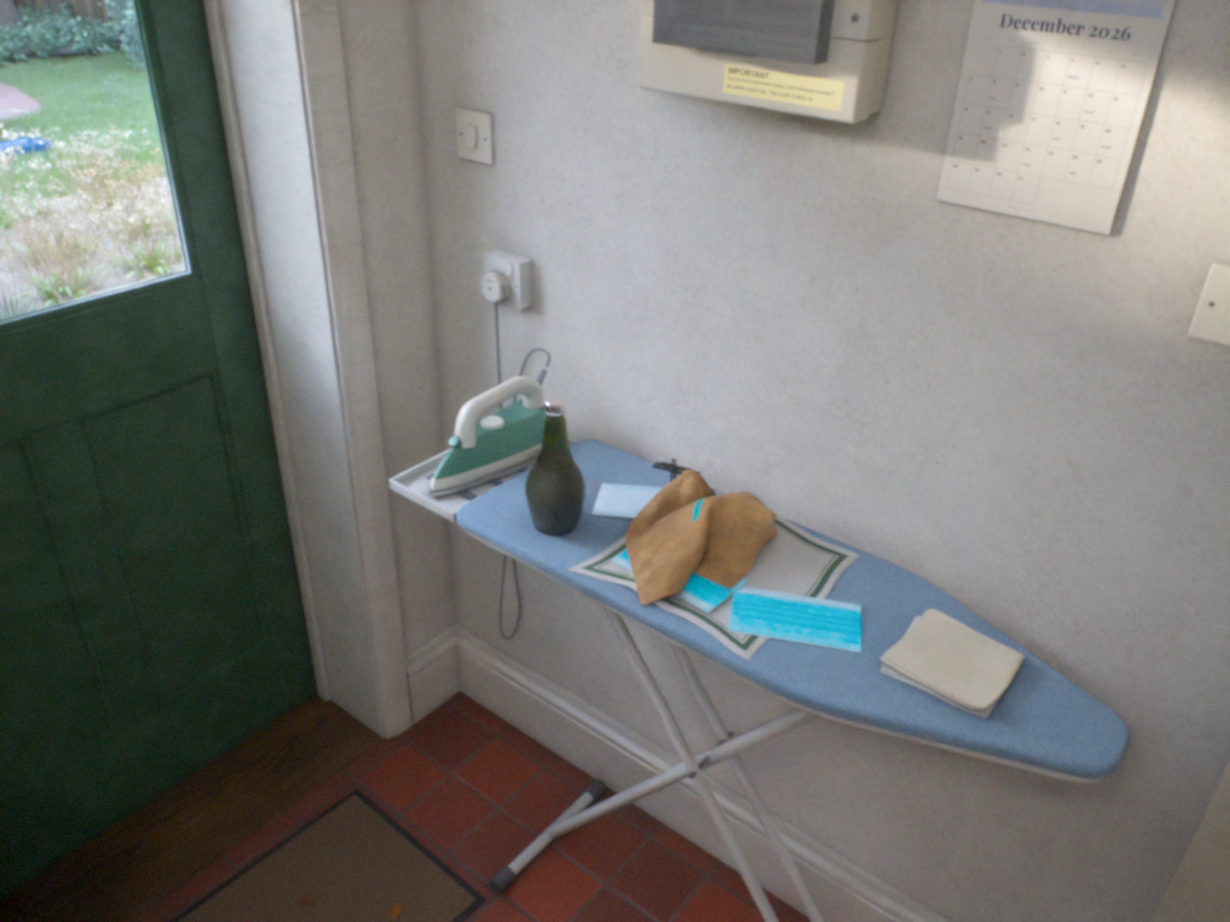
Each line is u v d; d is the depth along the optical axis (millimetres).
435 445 2088
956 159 1197
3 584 1687
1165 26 1012
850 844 1791
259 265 1824
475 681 2363
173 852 1987
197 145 1687
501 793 2154
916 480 1413
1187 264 1088
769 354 1489
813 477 1526
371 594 2069
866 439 1439
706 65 1271
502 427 1659
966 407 1321
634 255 1580
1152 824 1384
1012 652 1252
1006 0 1096
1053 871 1525
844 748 1707
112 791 2001
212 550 2015
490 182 1720
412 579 2176
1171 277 1104
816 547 1472
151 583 1925
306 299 1775
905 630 1311
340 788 2151
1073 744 1140
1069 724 1168
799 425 1505
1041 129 1124
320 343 1802
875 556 1460
